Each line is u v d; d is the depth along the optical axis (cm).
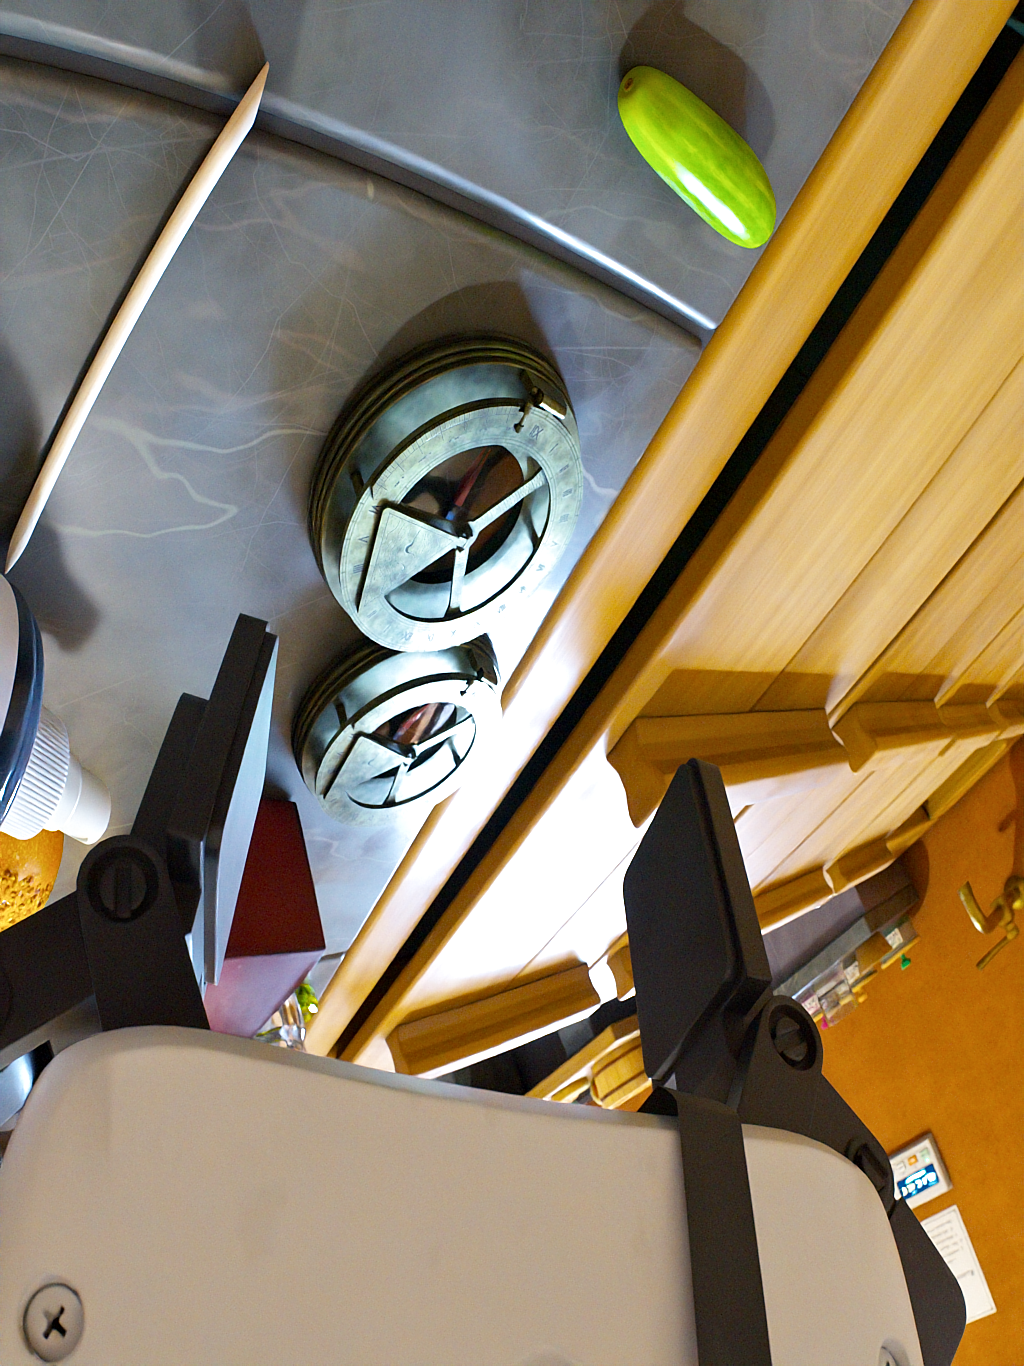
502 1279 5.5
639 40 13.6
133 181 11.5
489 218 15.7
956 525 35.8
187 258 13.0
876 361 22.6
